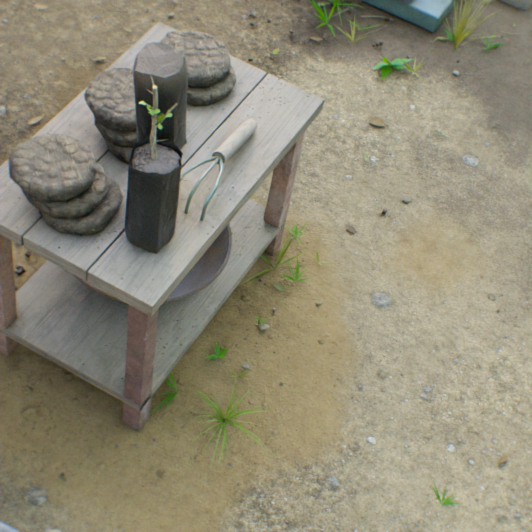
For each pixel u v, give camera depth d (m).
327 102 2.869
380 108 2.883
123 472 2.100
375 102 2.896
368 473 2.174
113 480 2.087
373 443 2.220
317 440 2.207
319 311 2.420
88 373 2.110
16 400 2.169
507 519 2.150
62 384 2.209
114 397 2.207
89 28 2.929
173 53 1.691
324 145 2.763
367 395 2.294
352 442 2.215
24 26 2.901
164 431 2.172
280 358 2.325
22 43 2.855
